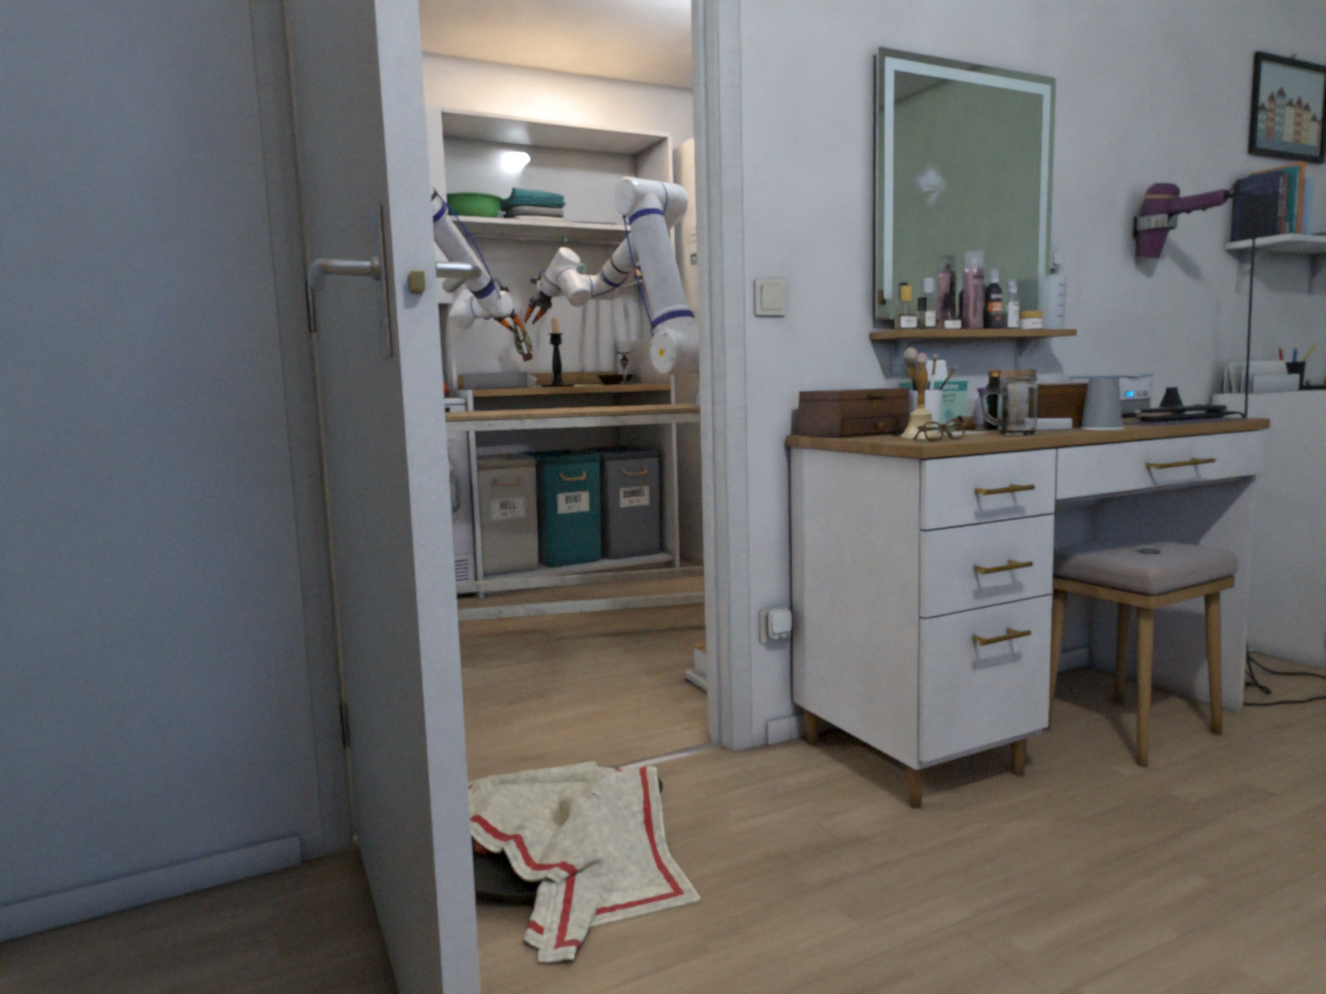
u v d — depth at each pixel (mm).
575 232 4092
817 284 2060
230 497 1545
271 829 1636
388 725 1141
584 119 4304
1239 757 1991
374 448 1041
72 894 1491
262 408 1553
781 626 2065
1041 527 1815
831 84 2019
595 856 1522
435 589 874
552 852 1563
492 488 3751
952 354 2273
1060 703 2338
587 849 1532
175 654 1533
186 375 1495
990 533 1750
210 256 1493
